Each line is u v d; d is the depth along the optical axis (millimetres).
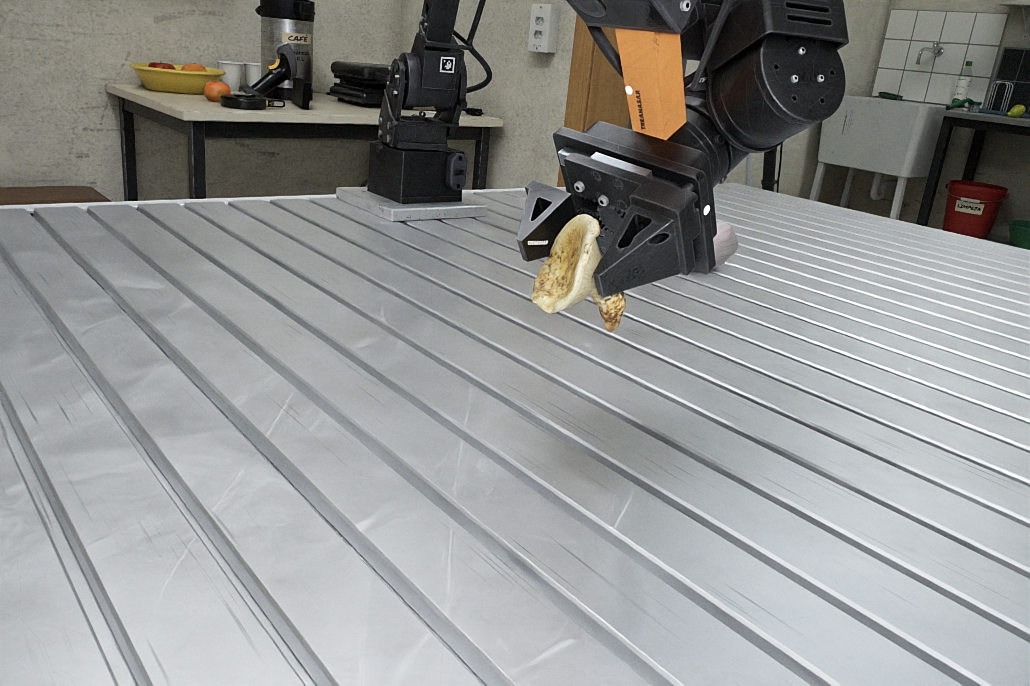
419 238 982
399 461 474
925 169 4191
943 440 572
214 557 374
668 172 454
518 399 568
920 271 1076
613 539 424
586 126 2182
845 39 456
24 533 375
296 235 938
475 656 333
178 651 315
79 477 423
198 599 344
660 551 410
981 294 988
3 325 604
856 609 384
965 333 825
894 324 831
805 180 4564
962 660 354
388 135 1075
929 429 587
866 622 381
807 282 961
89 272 769
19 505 395
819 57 458
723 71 475
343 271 820
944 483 512
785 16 441
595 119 2194
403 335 669
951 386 676
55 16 2152
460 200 1139
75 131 2264
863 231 1313
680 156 463
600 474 479
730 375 651
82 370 573
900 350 753
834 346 745
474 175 2454
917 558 427
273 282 764
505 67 2395
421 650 329
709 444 530
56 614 328
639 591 378
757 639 361
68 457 440
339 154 2774
